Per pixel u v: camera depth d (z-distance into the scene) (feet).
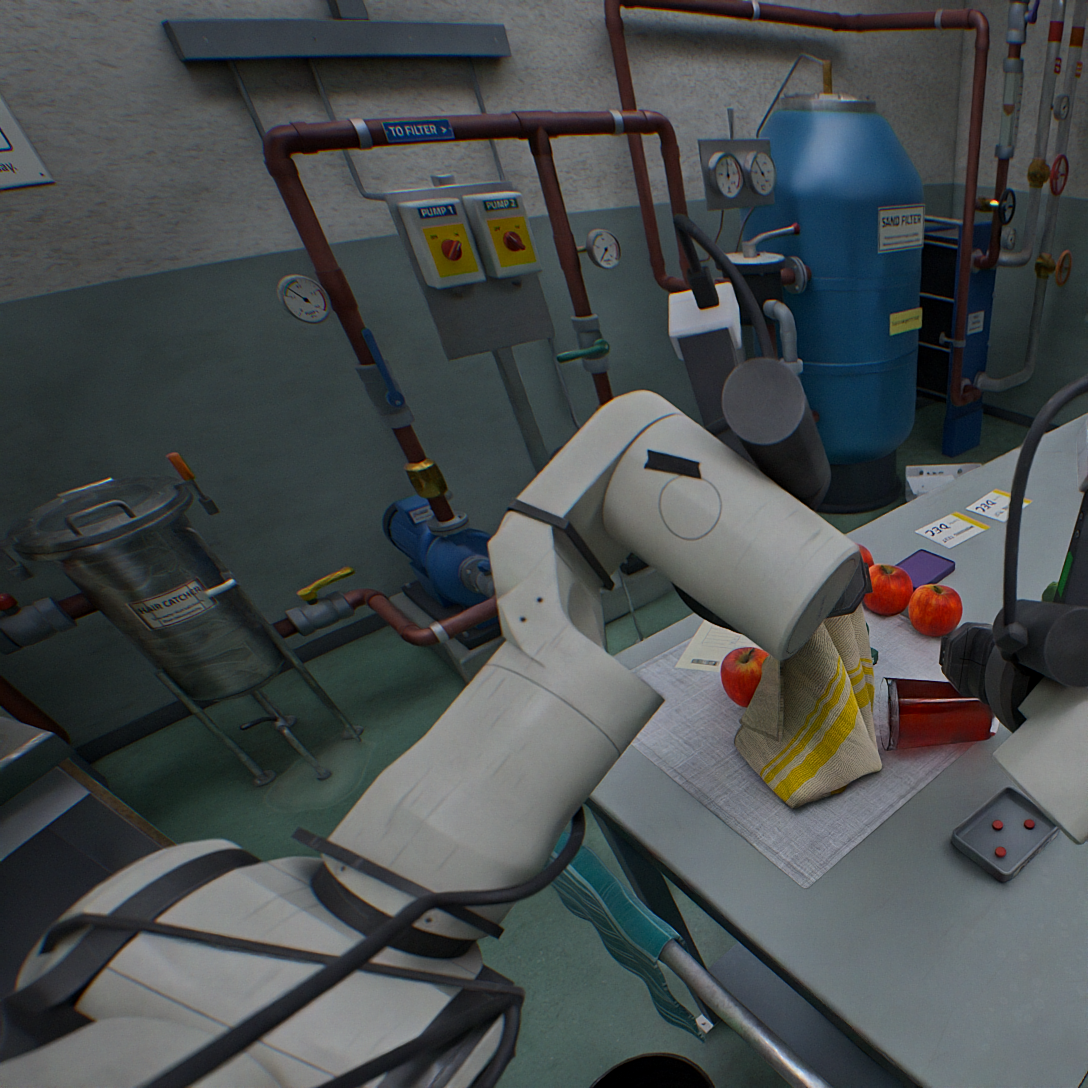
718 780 2.120
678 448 0.850
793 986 1.736
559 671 0.800
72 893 3.642
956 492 3.683
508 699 0.787
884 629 2.728
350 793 5.668
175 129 4.351
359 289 5.737
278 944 0.657
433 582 6.015
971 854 1.922
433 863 0.753
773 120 6.731
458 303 4.867
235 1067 0.574
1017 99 7.762
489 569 5.763
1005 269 11.016
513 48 5.647
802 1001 3.963
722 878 1.869
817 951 1.725
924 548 3.222
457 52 5.244
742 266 6.409
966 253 8.480
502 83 5.731
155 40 4.044
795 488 1.038
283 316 5.415
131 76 4.048
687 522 0.853
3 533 4.662
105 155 4.149
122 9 3.855
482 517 7.672
